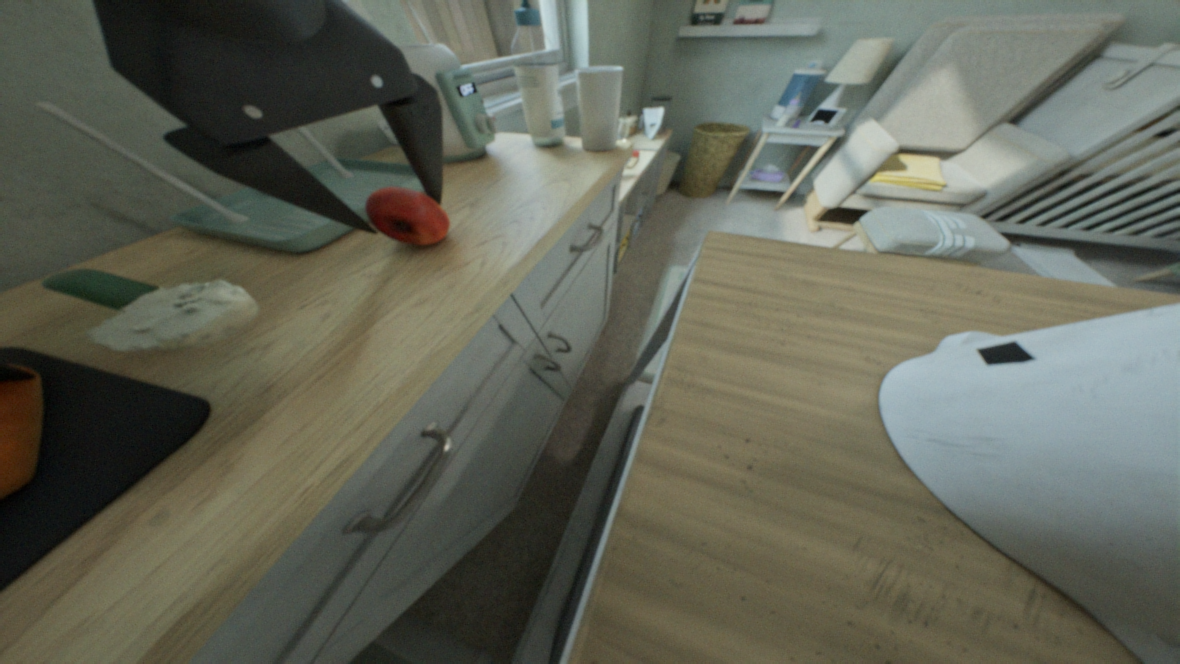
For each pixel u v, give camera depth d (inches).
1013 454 3.59
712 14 53.75
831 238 66.14
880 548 3.90
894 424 4.87
